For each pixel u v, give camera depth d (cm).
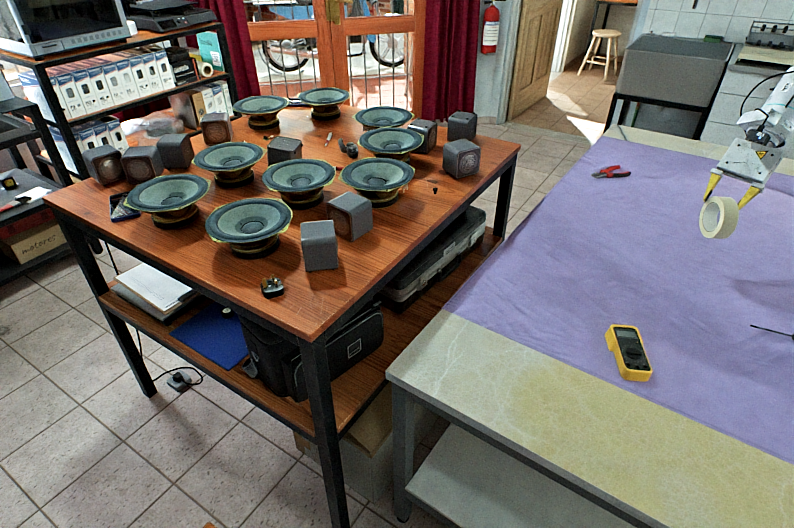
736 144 128.9
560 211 170.6
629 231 159.9
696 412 103.3
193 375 205.2
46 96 229.6
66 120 238.9
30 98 242.6
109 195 142.7
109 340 222.2
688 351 117.3
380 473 154.6
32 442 180.3
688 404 105.0
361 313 130.8
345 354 130.1
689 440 98.1
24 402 194.9
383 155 153.5
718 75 280.2
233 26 343.3
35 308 240.4
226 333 147.8
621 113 365.2
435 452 149.9
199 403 193.6
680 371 112.3
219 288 107.7
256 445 178.4
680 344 119.1
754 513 86.4
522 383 110.1
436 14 358.9
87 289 251.9
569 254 149.9
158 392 198.2
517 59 406.3
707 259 147.1
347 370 134.2
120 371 207.3
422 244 128.1
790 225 161.9
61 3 229.8
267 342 115.2
